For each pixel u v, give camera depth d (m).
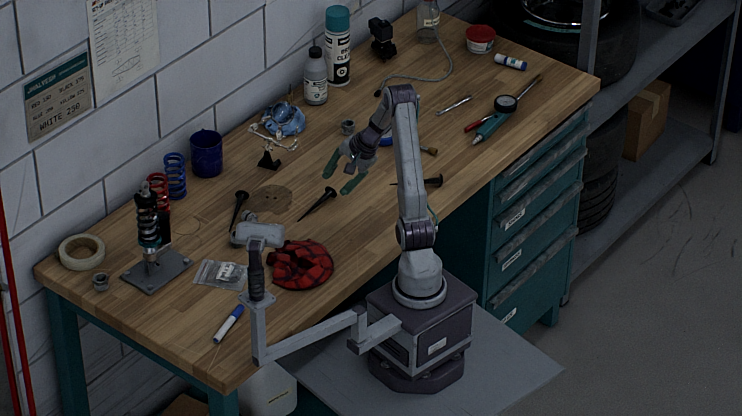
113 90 3.955
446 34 4.763
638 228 5.516
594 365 5.005
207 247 4.015
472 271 4.565
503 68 4.630
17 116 3.723
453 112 4.462
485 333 4.031
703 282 5.306
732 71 5.802
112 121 4.001
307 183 4.215
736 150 5.863
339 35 4.450
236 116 4.407
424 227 3.738
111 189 4.104
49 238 3.986
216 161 4.203
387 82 4.570
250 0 4.250
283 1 4.367
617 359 5.026
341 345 3.993
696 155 5.668
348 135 4.376
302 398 4.661
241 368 3.691
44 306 4.074
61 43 3.743
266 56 4.407
